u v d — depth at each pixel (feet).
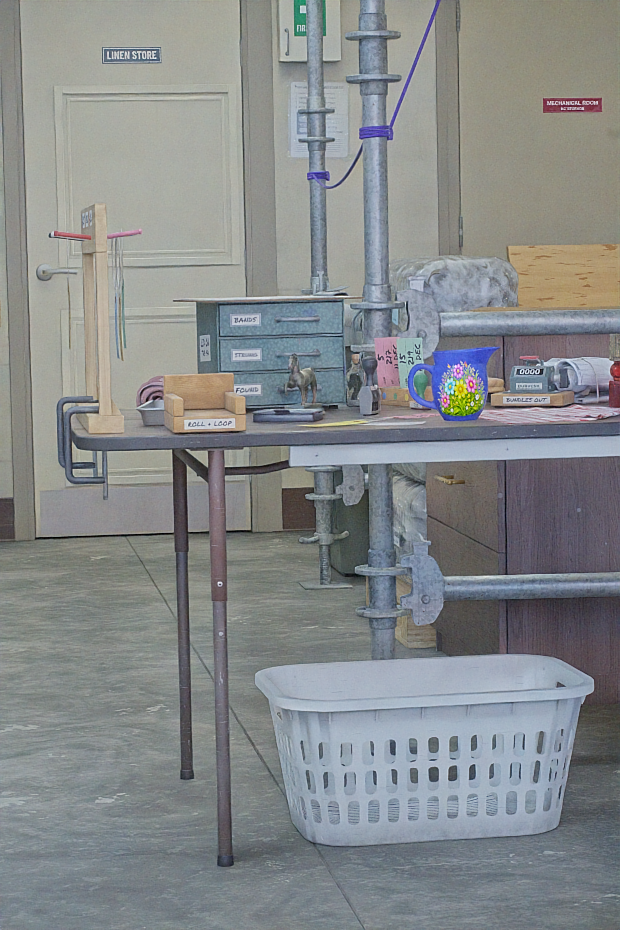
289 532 29.305
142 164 28.848
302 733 13.455
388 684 14.566
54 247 28.778
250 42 28.855
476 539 18.213
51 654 20.476
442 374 13.474
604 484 17.552
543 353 17.401
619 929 11.797
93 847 13.668
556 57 29.431
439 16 29.162
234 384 14.620
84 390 28.977
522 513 17.479
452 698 13.400
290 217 29.146
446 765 13.548
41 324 28.833
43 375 28.889
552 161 29.534
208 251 29.034
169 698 18.296
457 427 13.090
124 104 28.756
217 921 12.083
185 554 15.298
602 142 29.606
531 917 12.042
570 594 16.290
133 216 28.885
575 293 23.648
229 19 28.853
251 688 18.655
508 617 17.530
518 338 17.364
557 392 14.606
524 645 17.566
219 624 13.060
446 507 19.317
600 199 29.664
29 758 16.172
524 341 17.372
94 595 24.072
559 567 17.555
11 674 19.513
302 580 24.888
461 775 13.579
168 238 28.970
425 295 16.048
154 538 28.953
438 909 12.224
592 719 17.138
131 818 14.364
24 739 16.824
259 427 13.325
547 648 17.594
